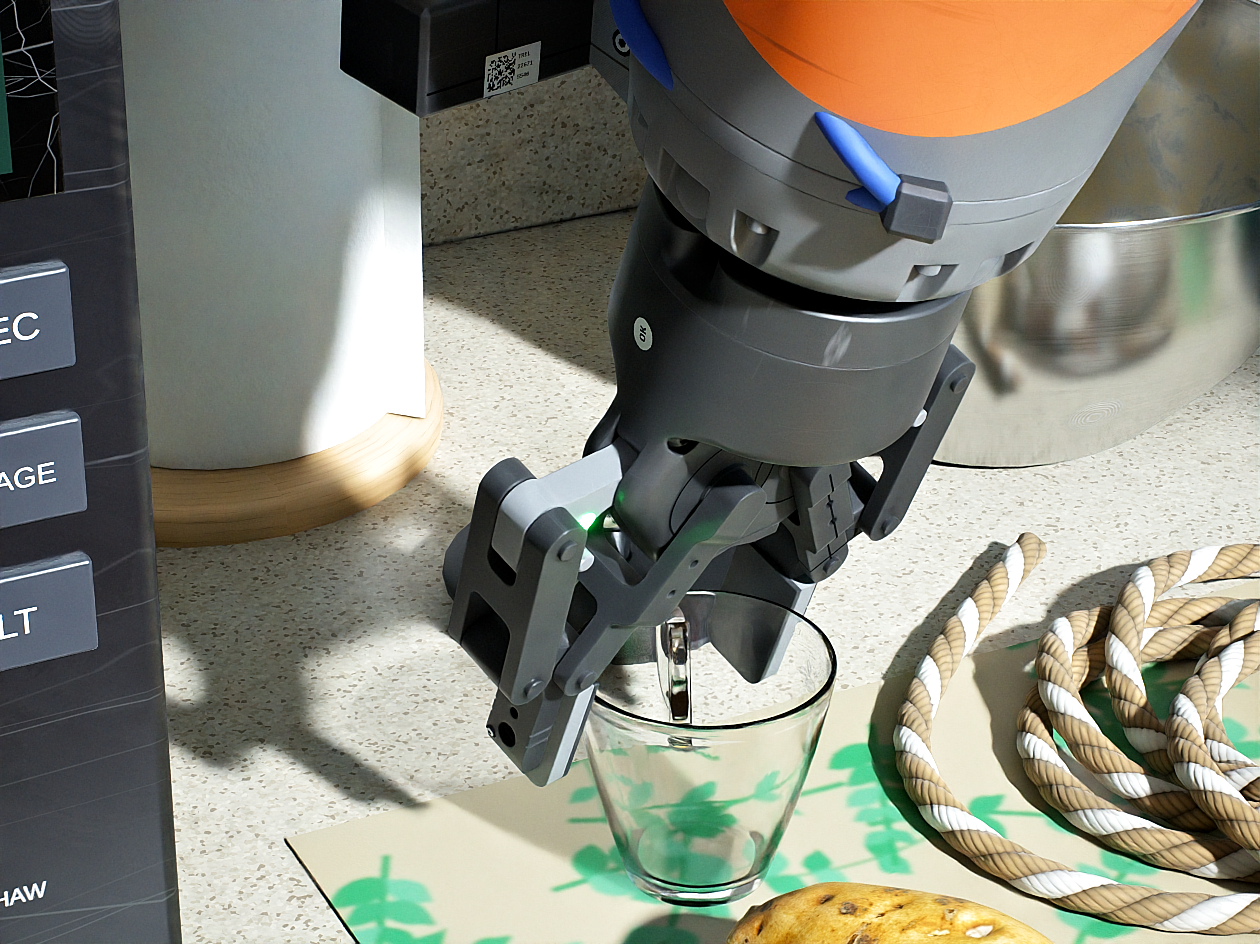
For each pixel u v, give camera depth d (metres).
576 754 0.848
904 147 0.609
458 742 0.852
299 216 0.928
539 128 1.133
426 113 0.682
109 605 0.602
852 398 0.678
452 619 0.729
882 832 0.815
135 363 0.582
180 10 0.886
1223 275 0.922
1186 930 0.775
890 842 0.811
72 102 0.553
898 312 0.666
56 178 0.558
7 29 0.541
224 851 0.807
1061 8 0.579
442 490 0.976
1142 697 0.851
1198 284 0.919
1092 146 0.632
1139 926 0.781
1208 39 1.060
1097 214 1.089
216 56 0.894
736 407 0.680
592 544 0.738
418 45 0.674
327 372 0.957
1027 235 0.646
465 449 1.000
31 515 0.583
